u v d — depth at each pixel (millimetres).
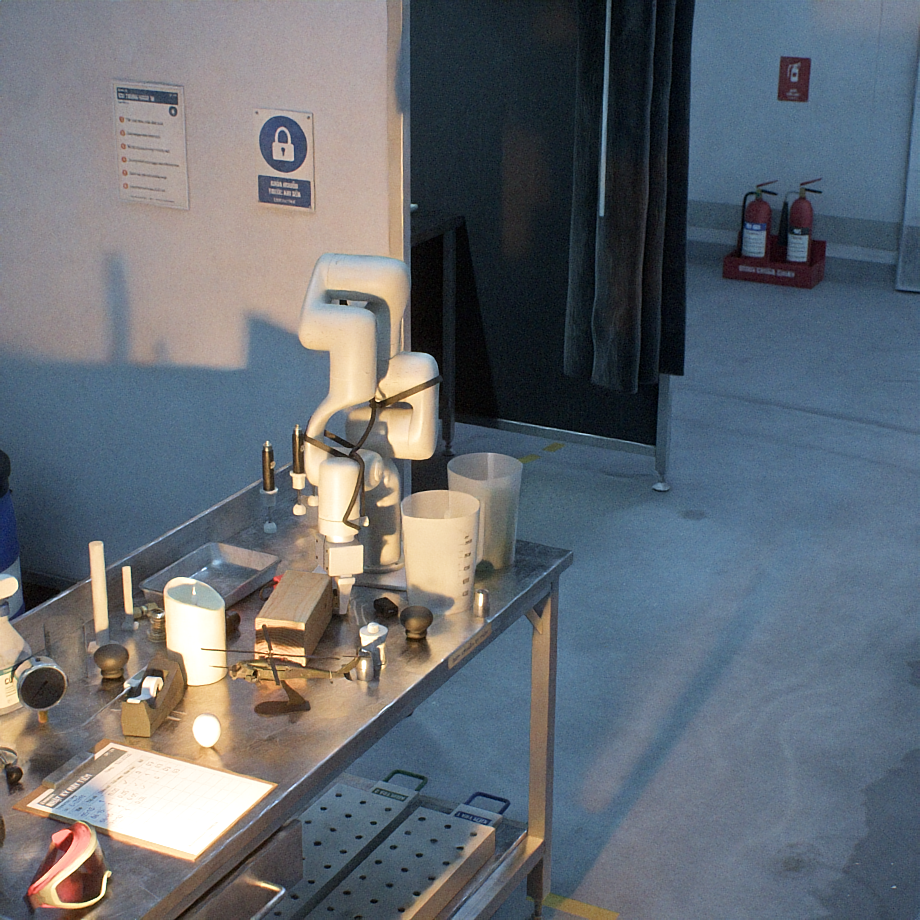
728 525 6017
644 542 5877
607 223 5665
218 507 3584
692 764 4537
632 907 3954
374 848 3656
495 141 6201
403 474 4521
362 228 4362
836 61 8709
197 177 4543
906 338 8092
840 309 8540
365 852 3622
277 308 4553
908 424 6989
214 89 4438
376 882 3496
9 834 2601
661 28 5513
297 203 4414
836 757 4574
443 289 6421
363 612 3310
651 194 5702
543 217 6205
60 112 4683
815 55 8747
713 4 8905
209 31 4392
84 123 4657
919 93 8511
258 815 2653
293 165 4385
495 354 6463
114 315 4809
